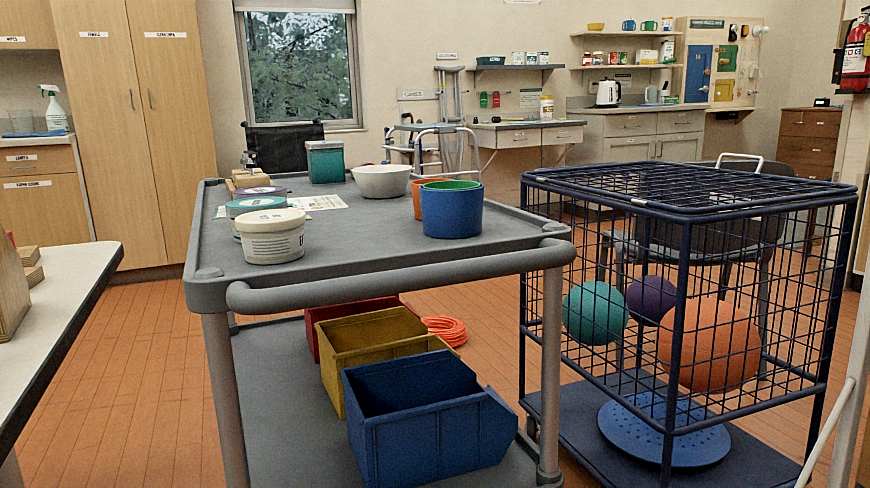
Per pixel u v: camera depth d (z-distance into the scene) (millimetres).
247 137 3409
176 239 3307
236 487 590
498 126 3891
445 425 767
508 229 729
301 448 870
